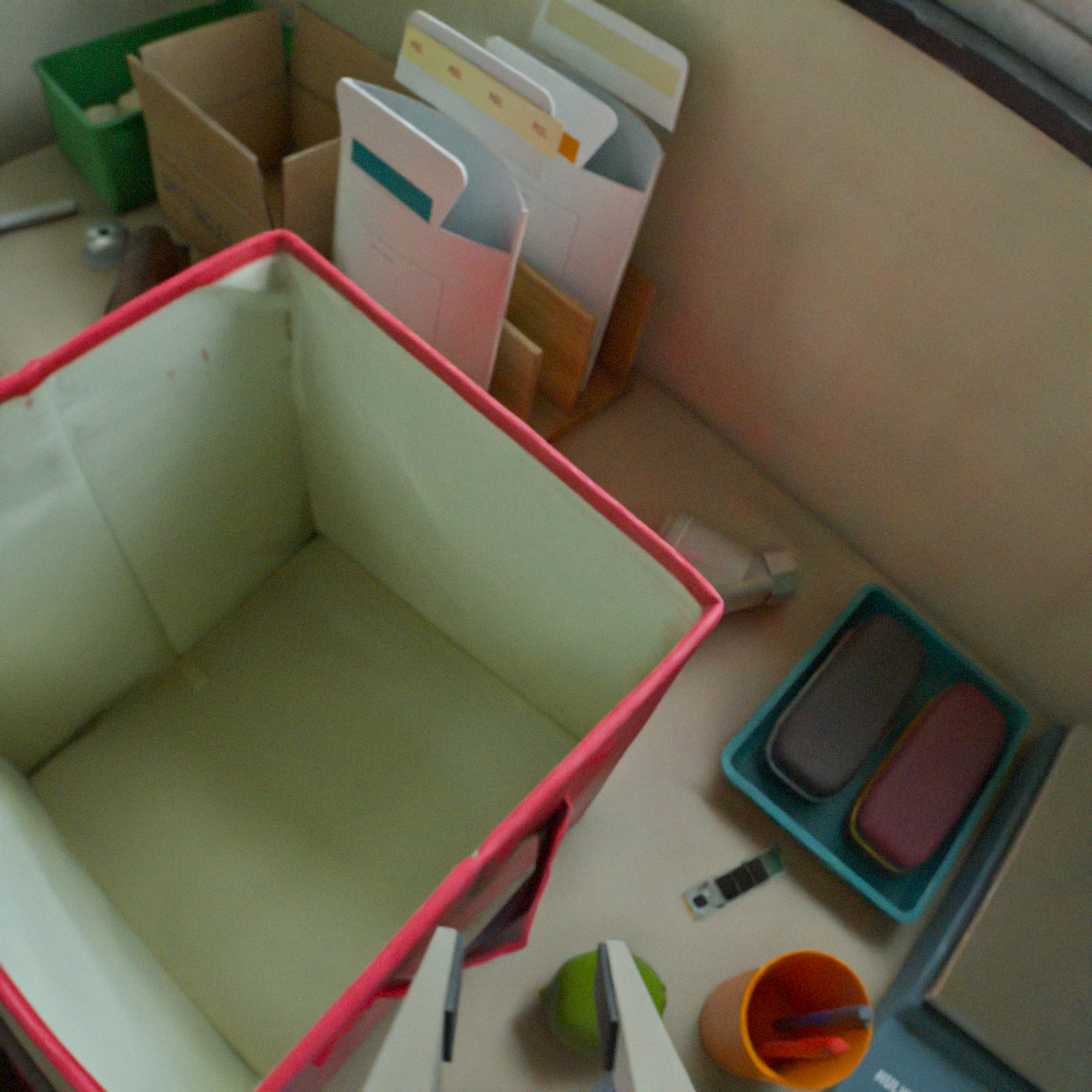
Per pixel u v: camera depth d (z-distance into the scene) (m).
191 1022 0.327
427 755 0.481
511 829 0.253
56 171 0.694
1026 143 0.469
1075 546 0.614
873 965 0.540
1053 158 0.465
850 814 0.575
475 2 0.654
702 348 0.738
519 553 0.396
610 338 0.717
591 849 0.530
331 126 0.722
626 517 0.331
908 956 0.550
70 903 0.306
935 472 0.659
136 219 0.693
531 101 0.458
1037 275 0.515
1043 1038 0.471
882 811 0.556
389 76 0.645
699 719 0.604
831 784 0.558
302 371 0.431
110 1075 0.191
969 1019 0.467
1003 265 0.526
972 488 0.646
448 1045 0.148
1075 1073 0.463
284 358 0.422
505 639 0.466
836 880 0.567
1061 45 0.446
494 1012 0.456
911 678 0.623
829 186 0.570
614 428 0.727
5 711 0.374
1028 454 0.597
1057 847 0.552
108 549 0.382
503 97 0.465
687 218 0.663
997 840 0.567
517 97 0.459
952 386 0.605
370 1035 0.426
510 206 0.491
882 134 0.523
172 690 0.483
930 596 0.739
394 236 0.508
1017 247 0.513
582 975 0.436
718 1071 0.473
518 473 0.359
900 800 0.565
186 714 0.475
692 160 0.626
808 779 0.557
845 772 0.565
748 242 0.642
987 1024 0.468
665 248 0.696
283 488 0.496
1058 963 0.503
